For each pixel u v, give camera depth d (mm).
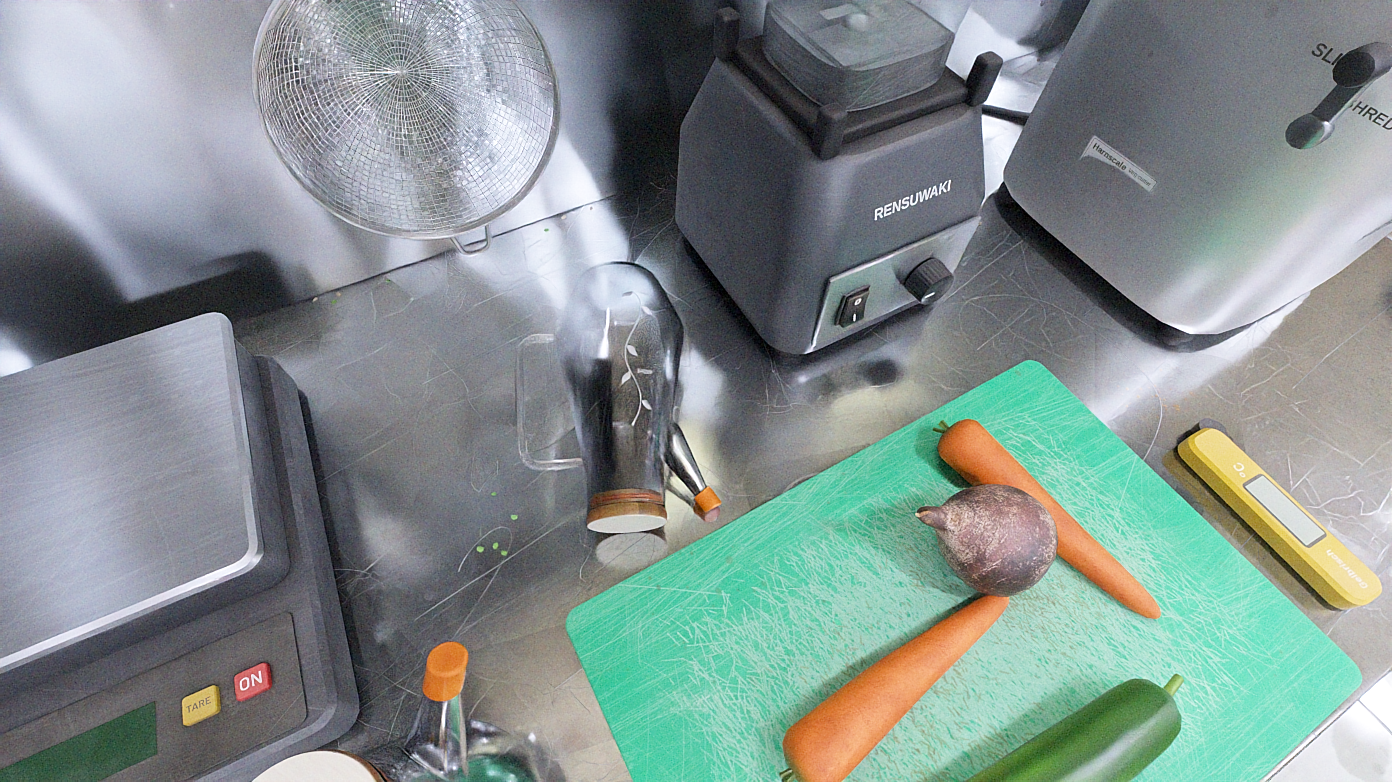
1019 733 395
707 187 536
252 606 398
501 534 473
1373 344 588
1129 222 559
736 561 450
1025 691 408
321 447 509
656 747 387
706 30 584
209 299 545
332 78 464
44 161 418
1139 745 356
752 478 502
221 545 363
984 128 756
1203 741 394
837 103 402
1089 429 515
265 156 481
